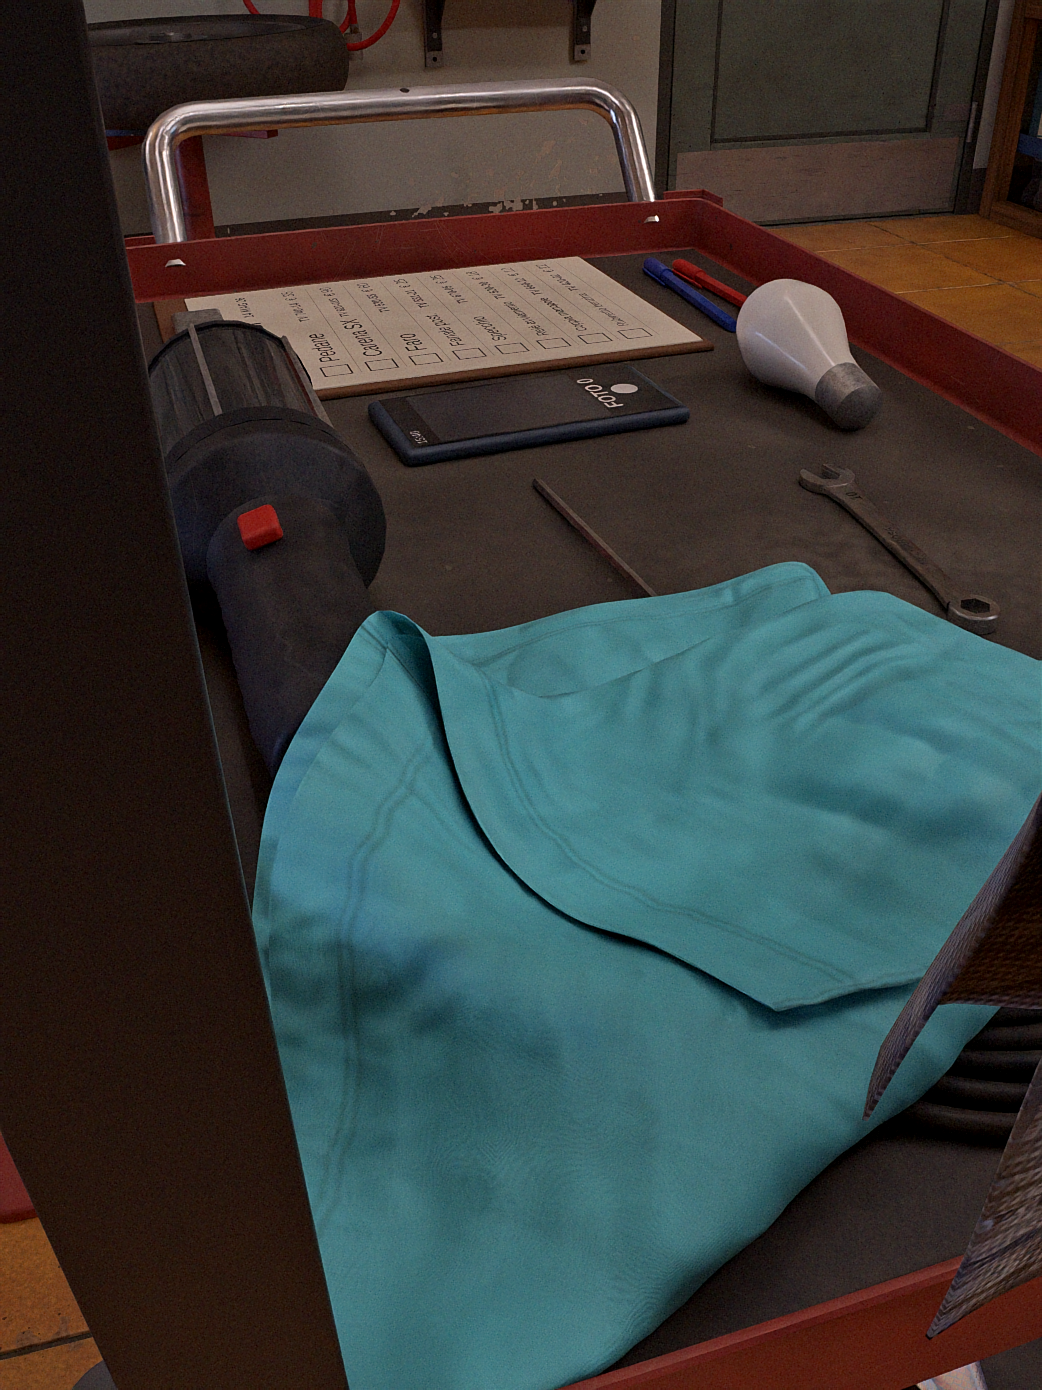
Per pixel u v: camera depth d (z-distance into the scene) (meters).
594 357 0.664
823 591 0.414
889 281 2.439
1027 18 2.643
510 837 0.307
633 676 0.362
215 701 0.397
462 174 2.551
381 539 0.417
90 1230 0.113
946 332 0.615
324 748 0.289
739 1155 0.223
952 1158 0.250
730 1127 0.226
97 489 0.075
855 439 0.573
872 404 0.568
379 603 0.449
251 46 1.798
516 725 0.333
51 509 0.074
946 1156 0.250
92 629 0.080
